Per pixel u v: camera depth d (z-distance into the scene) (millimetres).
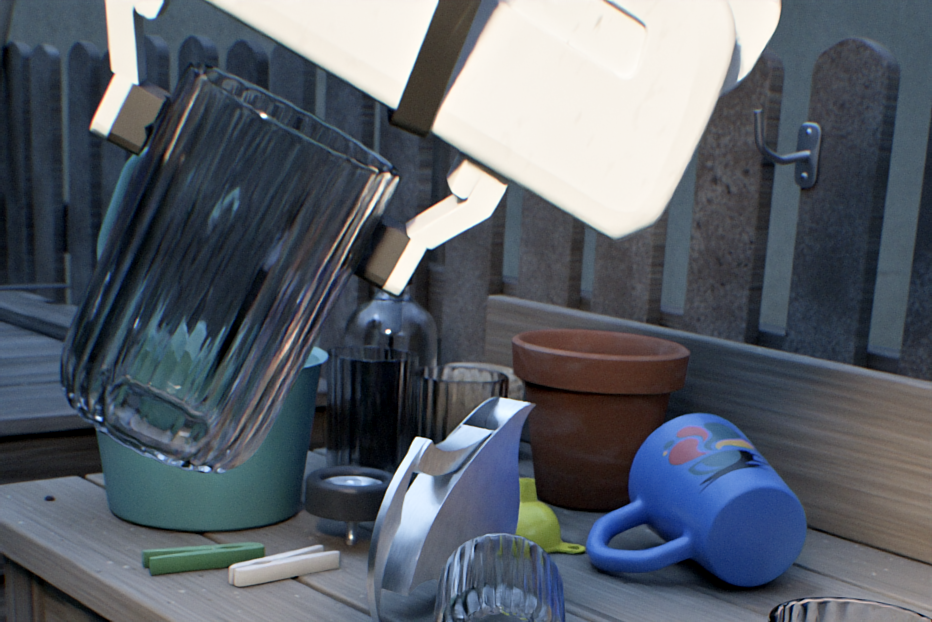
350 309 1626
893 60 1078
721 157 1202
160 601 813
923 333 1089
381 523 781
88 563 870
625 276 1307
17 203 2235
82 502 999
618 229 410
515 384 1189
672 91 395
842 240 1128
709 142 1209
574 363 1008
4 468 1215
